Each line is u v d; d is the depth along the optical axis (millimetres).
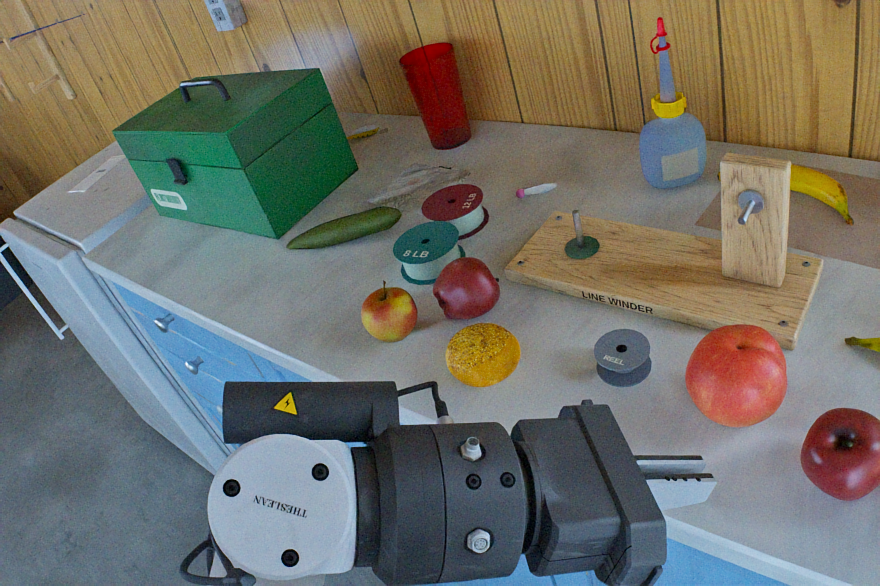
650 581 330
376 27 1105
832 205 673
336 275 843
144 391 1553
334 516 279
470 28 988
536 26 915
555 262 713
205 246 1013
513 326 678
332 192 1033
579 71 922
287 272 882
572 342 637
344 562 299
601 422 386
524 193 862
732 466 482
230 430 328
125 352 1396
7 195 3697
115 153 1682
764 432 497
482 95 1065
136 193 1383
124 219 1333
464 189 857
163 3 1455
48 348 2658
